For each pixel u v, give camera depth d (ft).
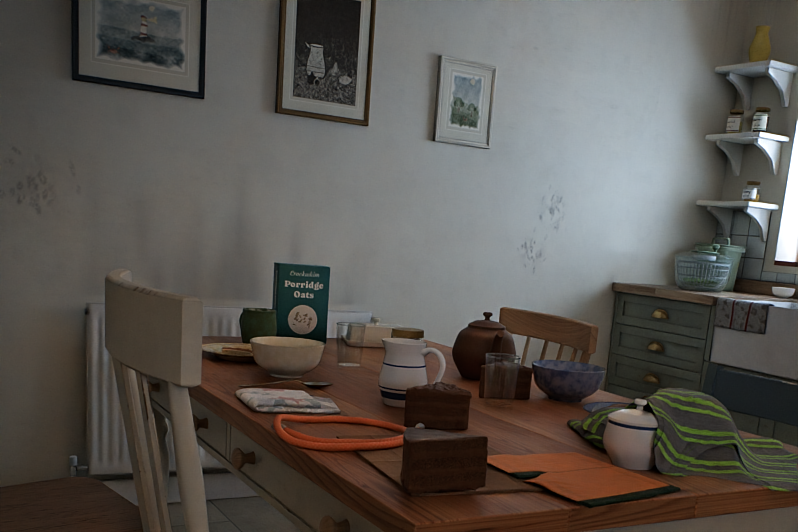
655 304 13.251
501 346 6.300
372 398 5.536
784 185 13.611
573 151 13.007
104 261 10.173
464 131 12.002
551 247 13.195
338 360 6.950
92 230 10.037
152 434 3.602
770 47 13.408
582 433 4.695
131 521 6.012
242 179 10.736
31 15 9.283
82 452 10.526
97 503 6.314
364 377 6.275
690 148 14.090
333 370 6.460
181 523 10.459
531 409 5.618
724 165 14.526
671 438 4.298
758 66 13.147
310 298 7.652
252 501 11.484
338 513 4.088
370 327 7.853
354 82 11.098
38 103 9.494
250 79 10.521
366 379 6.200
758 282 14.009
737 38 14.061
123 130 9.964
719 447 4.403
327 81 10.927
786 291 13.041
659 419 4.248
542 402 5.893
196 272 10.713
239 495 11.570
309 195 11.192
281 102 10.699
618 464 4.337
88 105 9.735
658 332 13.221
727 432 4.430
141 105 9.998
